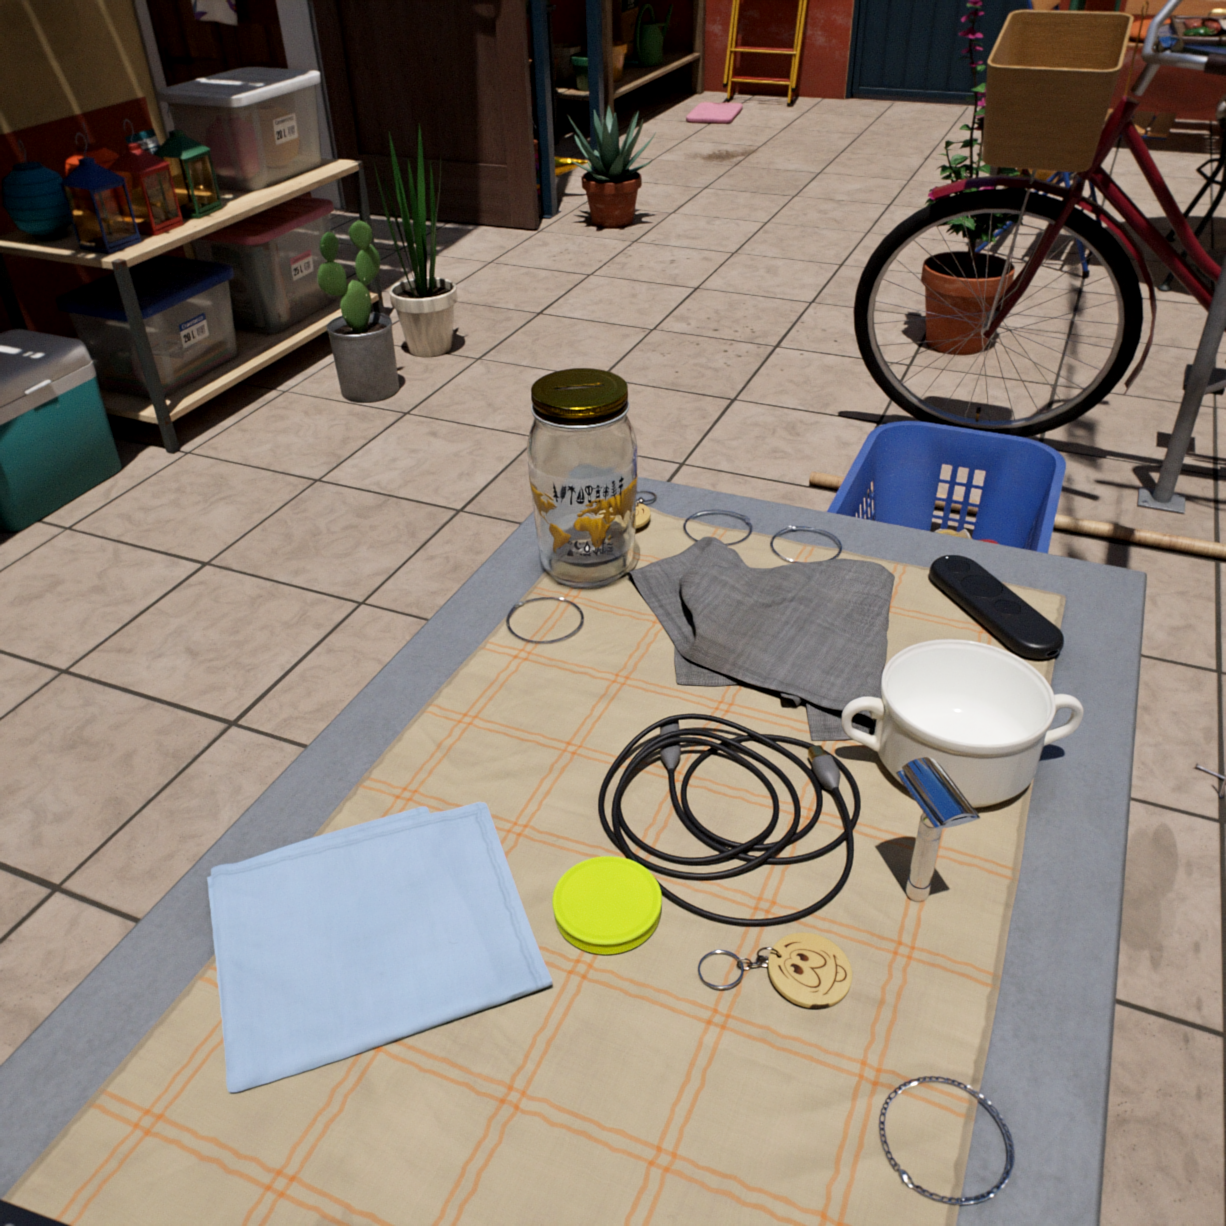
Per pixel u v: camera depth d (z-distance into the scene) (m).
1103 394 2.609
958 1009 0.572
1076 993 0.580
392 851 0.663
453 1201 0.498
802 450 2.805
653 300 3.716
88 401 2.642
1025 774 0.673
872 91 6.253
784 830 0.675
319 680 2.082
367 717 0.773
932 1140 0.516
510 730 0.757
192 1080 0.549
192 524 2.565
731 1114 0.528
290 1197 0.499
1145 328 3.422
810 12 6.142
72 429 2.617
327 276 2.897
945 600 0.870
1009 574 0.902
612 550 0.867
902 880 0.641
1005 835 0.669
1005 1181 0.497
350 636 2.194
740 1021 0.568
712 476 2.702
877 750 0.710
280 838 0.681
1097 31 2.257
